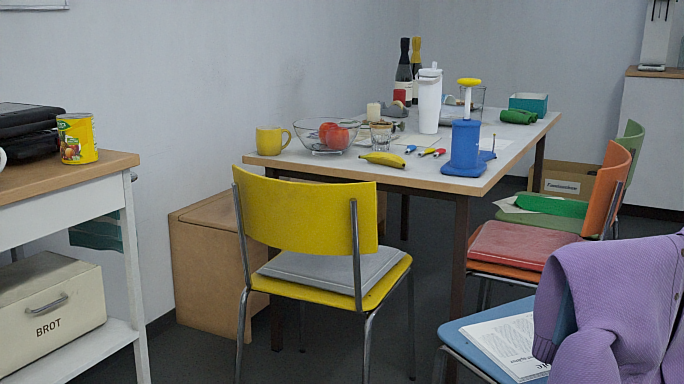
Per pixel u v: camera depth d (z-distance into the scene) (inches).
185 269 92.78
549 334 46.00
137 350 61.78
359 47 141.76
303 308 85.98
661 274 43.33
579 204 97.38
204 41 94.08
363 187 59.94
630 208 146.07
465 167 70.54
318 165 75.04
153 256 90.49
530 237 79.92
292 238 63.33
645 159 139.59
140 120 84.59
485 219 144.04
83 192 52.59
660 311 44.10
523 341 57.25
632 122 92.52
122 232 58.32
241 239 66.98
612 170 65.89
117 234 62.94
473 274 74.48
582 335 41.86
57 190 50.23
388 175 70.82
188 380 82.02
